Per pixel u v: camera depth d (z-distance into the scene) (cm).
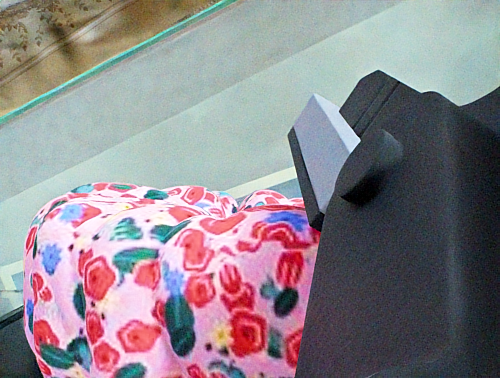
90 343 6.8
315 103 6.4
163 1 87.3
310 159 5.3
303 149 5.8
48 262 7.3
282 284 6.0
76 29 89.3
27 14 88.1
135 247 6.6
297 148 6.1
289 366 6.2
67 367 7.4
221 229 6.5
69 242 7.2
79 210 7.6
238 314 6.1
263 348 6.2
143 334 6.6
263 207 6.9
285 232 6.1
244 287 6.1
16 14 87.8
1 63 91.3
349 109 6.3
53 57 89.9
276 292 6.0
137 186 10.5
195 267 6.3
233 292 6.1
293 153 6.2
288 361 6.2
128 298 6.5
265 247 6.1
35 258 7.6
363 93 6.1
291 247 6.0
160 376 6.6
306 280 6.0
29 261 8.8
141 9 88.3
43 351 7.5
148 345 6.6
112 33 89.0
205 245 6.4
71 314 7.2
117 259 6.6
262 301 6.1
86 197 9.2
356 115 5.9
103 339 6.7
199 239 6.4
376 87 5.7
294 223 6.3
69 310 7.2
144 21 88.5
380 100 5.4
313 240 6.1
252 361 6.2
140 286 6.5
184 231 6.6
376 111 5.3
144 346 6.6
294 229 6.2
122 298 6.5
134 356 6.6
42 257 7.4
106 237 6.8
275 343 6.1
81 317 7.1
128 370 6.6
